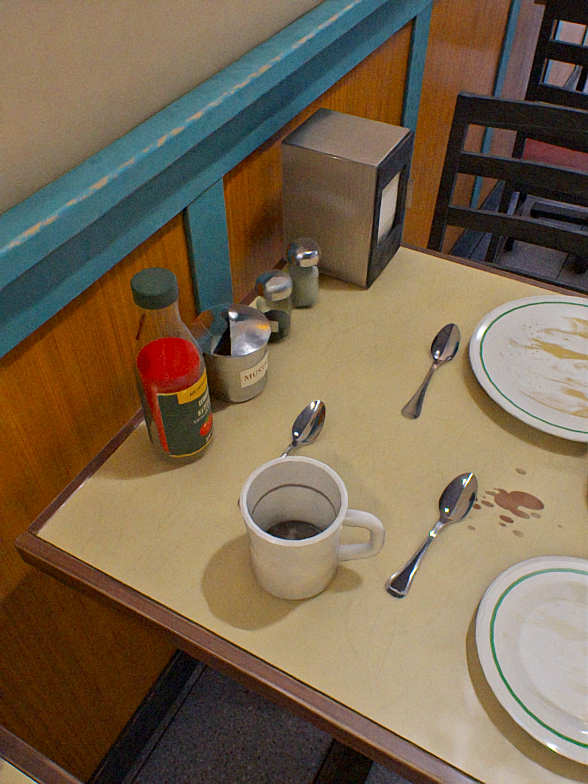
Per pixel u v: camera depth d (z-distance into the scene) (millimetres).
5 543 692
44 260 590
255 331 714
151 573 614
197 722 1244
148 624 597
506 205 1720
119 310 721
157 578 611
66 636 862
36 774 507
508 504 663
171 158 661
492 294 881
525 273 1187
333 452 707
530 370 776
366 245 841
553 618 577
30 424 661
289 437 720
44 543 636
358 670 556
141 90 652
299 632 577
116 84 621
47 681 860
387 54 1107
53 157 586
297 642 571
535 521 650
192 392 629
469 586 605
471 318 849
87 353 699
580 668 549
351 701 539
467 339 823
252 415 741
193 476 686
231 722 1244
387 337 826
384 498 668
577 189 1077
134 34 619
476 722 529
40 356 640
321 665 558
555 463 697
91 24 573
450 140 1099
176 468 693
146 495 671
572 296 841
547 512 657
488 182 2162
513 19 1691
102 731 1057
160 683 1174
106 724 1061
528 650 559
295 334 830
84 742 1015
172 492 673
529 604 582
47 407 674
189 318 851
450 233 1949
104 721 1051
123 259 697
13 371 617
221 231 830
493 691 527
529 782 502
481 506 662
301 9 852
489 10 1516
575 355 792
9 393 622
